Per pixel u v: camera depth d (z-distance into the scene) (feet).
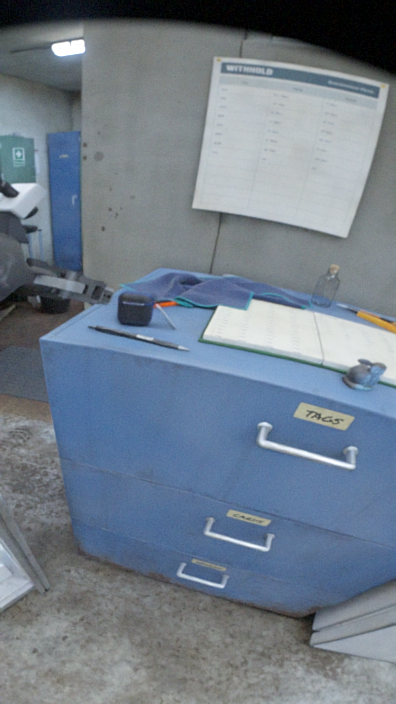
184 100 1.115
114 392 1.531
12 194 0.644
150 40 0.672
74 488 2.418
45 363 1.519
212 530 2.241
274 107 0.993
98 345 1.359
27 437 5.072
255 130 1.190
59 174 7.599
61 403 1.717
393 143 0.922
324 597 2.530
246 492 1.787
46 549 3.838
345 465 1.226
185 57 0.777
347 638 2.424
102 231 2.205
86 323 1.535
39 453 4.854
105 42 0.723
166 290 1.864
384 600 2.181
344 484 1.472
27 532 3.984
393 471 1.293
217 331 1.421
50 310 8.209
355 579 2.128
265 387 1.226
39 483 4.486
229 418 1.419
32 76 3.923
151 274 2.173
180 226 1.999
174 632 3.208
